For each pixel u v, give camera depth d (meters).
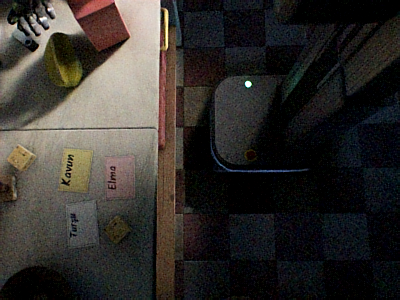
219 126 1.286
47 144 0.671
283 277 1.402
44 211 0.646
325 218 1.441
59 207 0.646
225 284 1.405
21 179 0.660
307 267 1.406
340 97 0.703
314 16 0.447
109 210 0.641
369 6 0.426
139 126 0.671
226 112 1.295
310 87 0.913
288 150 1.238
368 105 0.684
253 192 1.475
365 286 1.383
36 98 0.691
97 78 0.695
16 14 0.604
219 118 1.292
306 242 1.425
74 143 0.670
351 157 1.487
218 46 1.614
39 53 0.711
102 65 0.700
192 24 1.642
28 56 0.710
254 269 1.412
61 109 0.685
